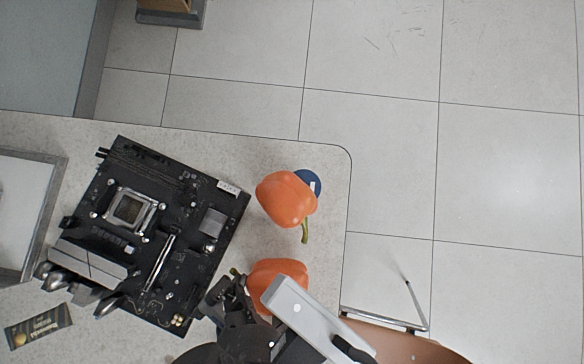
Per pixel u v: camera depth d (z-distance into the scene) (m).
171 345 0.366
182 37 1.225
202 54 1.214
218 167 0.398
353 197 1.131
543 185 1.138
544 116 1.178
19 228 0.380
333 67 1.207
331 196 0.393
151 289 0.369
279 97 1.188
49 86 0.980
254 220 0.388
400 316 1.069
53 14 0.969
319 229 0.387
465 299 1.078
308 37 1.226
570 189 1.136
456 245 1.106
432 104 1.185
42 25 0.935
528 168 1.148
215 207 0.387
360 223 1.117
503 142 1.163
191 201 0.388
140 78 1.199
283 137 1.165
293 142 0.403
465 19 1.238
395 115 1.178
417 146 1.160
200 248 0.379
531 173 1.145
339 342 0.163
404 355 0.639
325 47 1.220
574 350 1.054
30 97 0.919
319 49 1.218
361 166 1.149
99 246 0.379
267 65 1.208
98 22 1.153
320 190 0.393
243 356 0.177
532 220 1.119
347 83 1.197
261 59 1.212
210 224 0.377
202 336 0.367
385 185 1.138
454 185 1.138
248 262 0.380
